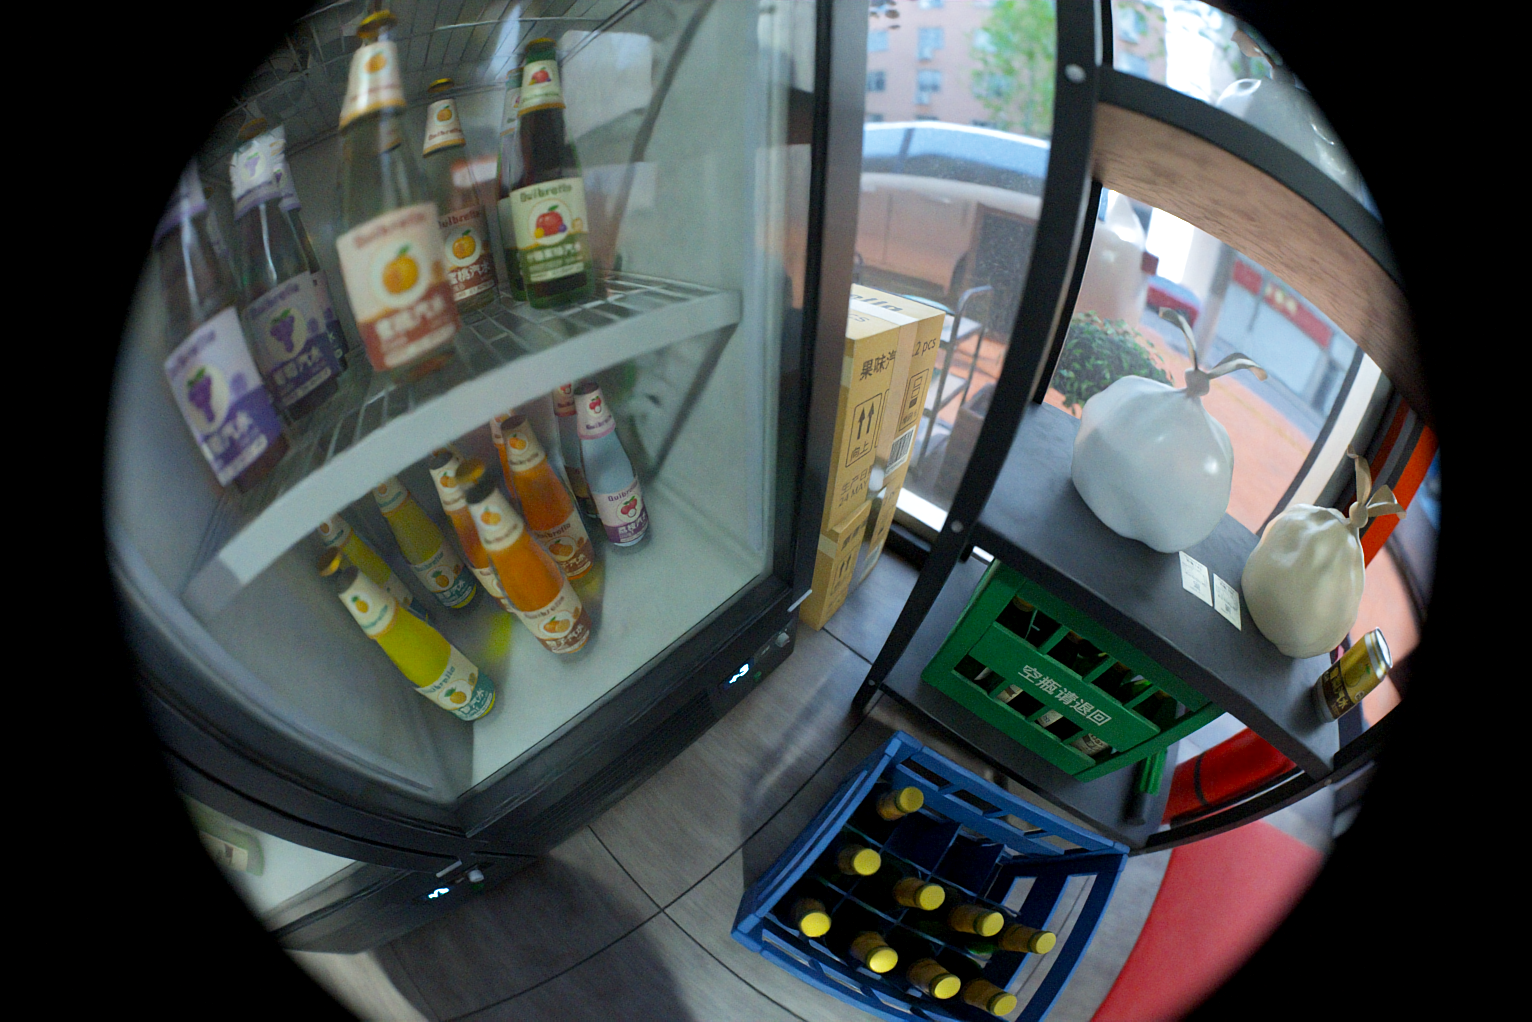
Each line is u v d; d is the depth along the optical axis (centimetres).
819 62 15.5
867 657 74.9
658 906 38.3
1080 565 28.5
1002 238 143.3
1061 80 10.5
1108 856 21.7
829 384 34.0
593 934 32.2
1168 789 32.9
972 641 44.7
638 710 37.6
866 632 79.2
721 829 49.7
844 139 20.1
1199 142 7.1
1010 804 29.1
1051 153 14.2
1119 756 32.3
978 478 30.5
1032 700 46.8
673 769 57.3
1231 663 18.0
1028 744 44.8
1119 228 137.7
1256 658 17.2
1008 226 139.2
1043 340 21.5
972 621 43.3
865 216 239.9
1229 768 24.9
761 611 48.1
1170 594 25.0
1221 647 19.5
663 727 46.2
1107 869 20.0
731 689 57.4
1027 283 20.3
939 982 15.2
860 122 20.0
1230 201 10.5
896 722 64.3
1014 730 45.9
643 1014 21.5
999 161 166.0
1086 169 13.3
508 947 25.5
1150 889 25.2
